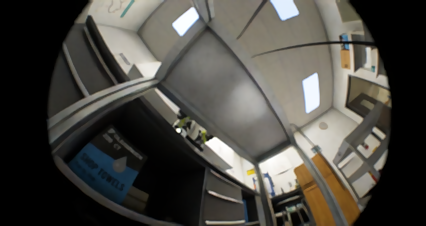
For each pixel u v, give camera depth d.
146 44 1.524
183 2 1.119
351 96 3.753
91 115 0.088
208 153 1.514
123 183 0.208
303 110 2.340
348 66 0.875
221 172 0.625
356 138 0.366
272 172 2.292
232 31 1.478
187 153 0.490
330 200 0.154
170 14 1.238
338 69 1.362
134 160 0.296
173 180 0.615
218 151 1.583
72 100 0.097
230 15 1.302
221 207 0.446
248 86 0.356
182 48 0.255
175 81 0.348
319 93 2.016
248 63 0.278
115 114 0.282
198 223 0.277
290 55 1.622
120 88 0.162
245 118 0.434
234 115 0.426
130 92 0.183
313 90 1.977
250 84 0.351
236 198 0.629
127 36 1.054
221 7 1.212
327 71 1.647
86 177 0.102
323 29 1.092
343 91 1.479
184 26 1.399
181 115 0.681
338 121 1.763
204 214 0.331
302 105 2.256
